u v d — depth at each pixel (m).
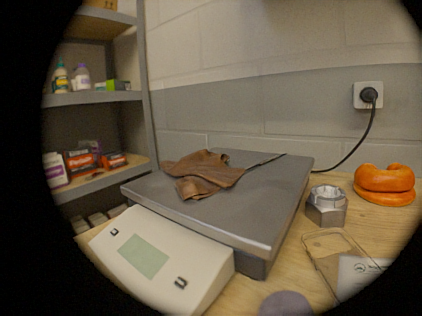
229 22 0.603
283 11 0.509
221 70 0.652
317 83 0.499
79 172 0.687
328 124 0.502
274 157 0.427
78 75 0.637
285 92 0.549
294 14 0.495
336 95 0.479
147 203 0.272
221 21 0.618
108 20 0.736
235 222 0.211
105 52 0.987
